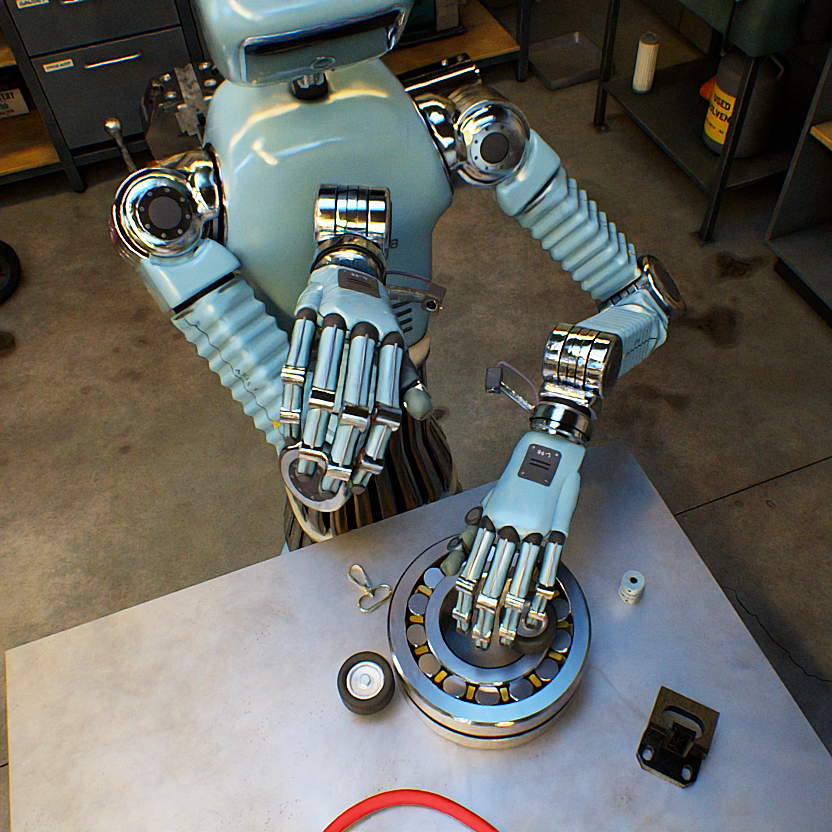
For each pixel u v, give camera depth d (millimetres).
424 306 746
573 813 787
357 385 550
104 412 2286
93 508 2083
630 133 3016
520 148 908
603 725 838
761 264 2532
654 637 894
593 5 3664
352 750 835
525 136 905
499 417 2203
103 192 2950
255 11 650
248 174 809
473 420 2201
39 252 2751
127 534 2029
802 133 2159
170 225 815
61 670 905
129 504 2085
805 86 2865
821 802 782
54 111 2717
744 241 2604
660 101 2816
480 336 2398
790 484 2022
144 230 806
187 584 1933
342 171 833
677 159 2603
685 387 2236
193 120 2329
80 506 2089
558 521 756
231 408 2271
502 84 3279
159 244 815
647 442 2125
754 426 2140
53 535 2038
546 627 808
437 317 2457
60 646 923
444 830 784
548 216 976
